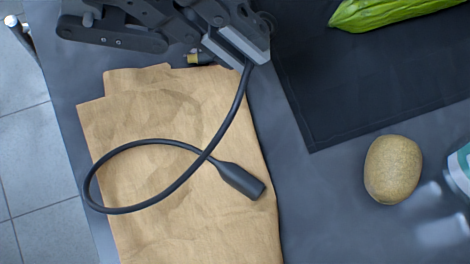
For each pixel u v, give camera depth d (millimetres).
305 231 473
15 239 1202
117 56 508
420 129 493
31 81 1283
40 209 1217
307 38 511
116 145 466
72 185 1229
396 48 509
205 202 469
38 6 519
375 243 471
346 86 501
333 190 481
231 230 453
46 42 511
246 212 463
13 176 1233
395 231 473
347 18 490
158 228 462
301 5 519
